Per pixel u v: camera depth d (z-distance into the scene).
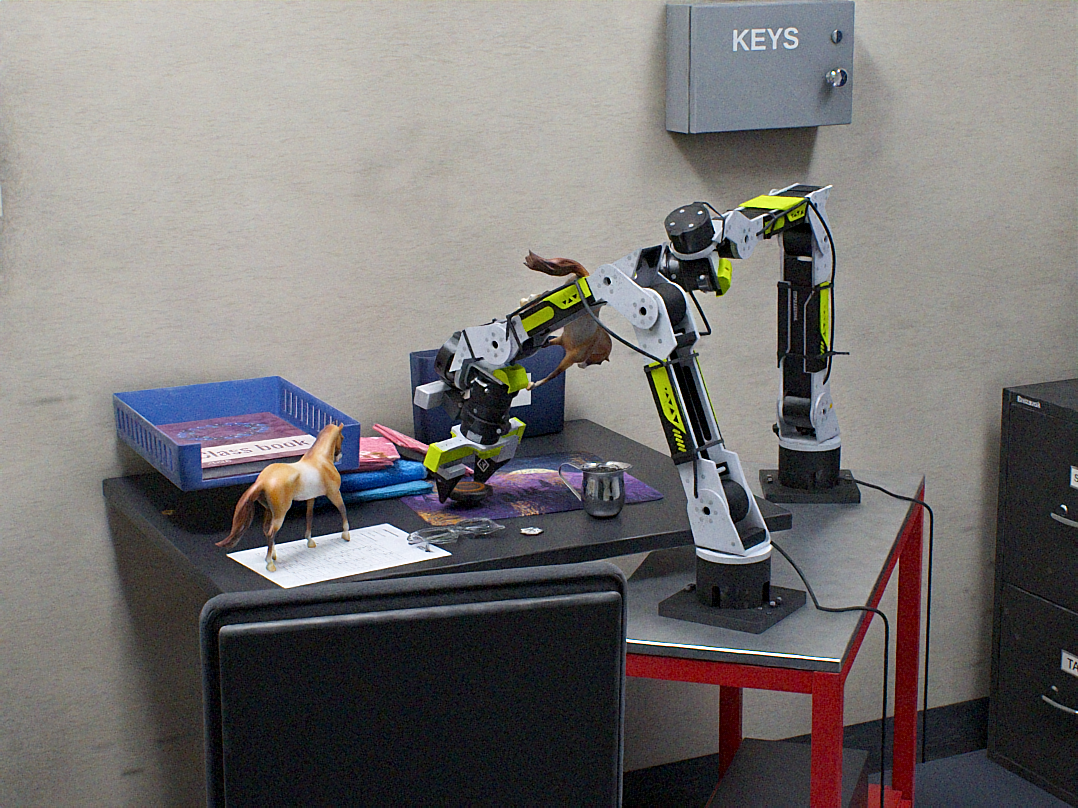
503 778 2.061
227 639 1.943
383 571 2.552
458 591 2.020
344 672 1.983
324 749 2.003
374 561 2.591
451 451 2.748
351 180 3.084
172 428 2.927
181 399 3.003
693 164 3.340
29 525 2.973
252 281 3.047
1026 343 3.721
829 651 2.444
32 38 2.836
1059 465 3.541
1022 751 3.720
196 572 2.578
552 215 3.245
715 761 3.598
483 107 3.155
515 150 3.194
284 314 3.080
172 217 2.974
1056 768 3.638
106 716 3.084
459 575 2.028
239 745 1.979
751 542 2.556
